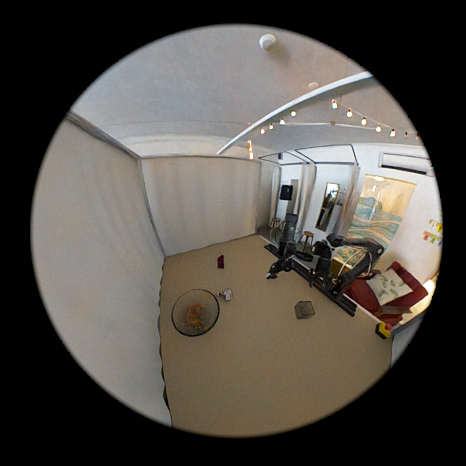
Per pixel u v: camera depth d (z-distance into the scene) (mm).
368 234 1242
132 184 438
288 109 192
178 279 661
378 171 873
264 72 387
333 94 93
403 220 663
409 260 575
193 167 705
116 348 107
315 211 2272
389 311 362
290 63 261
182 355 267
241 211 1107
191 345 313
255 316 459
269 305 513
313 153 1875
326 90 91
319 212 2179
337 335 286
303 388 142
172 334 340
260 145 2253
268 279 657
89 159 134
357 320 307
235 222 1138
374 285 717
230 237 1184
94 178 168
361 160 1069
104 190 224
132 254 377
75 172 98
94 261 159
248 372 229
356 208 1406
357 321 303
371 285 760
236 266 817
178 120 1041
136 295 304
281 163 2813
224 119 1173
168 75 333
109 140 186
